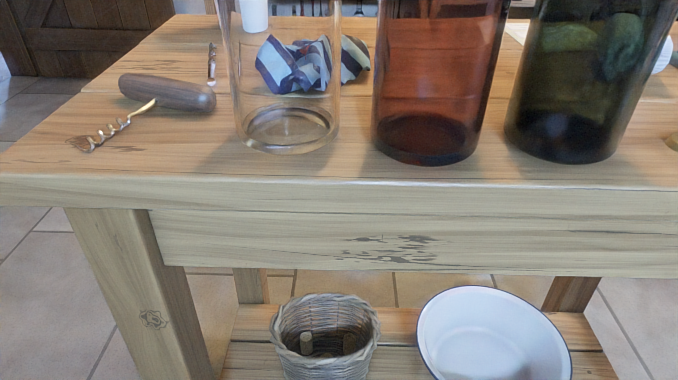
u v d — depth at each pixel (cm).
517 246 38.8
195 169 31.7
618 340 113.5
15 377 103.9
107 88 43.8
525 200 31.2
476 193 31.0
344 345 83.1
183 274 47.0
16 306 121.0
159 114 39.1
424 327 81.1
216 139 35.4
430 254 39.7
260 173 31.4
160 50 53.5
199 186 31.3
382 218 37.3
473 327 90.5
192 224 38.3
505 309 87.3
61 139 35.2
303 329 90.6
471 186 30.7
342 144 34.9
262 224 38.1
